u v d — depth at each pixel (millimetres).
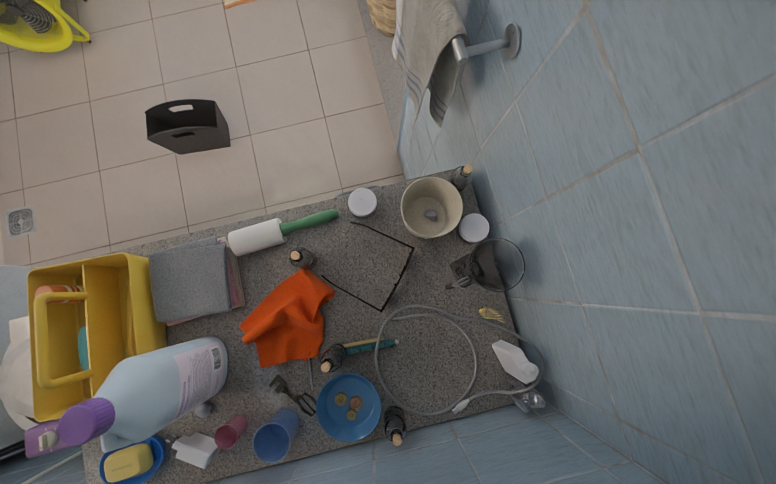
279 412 572
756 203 204
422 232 633
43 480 826
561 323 466
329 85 1601
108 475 549
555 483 377
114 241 1515
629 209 300
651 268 292
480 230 582
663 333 297
